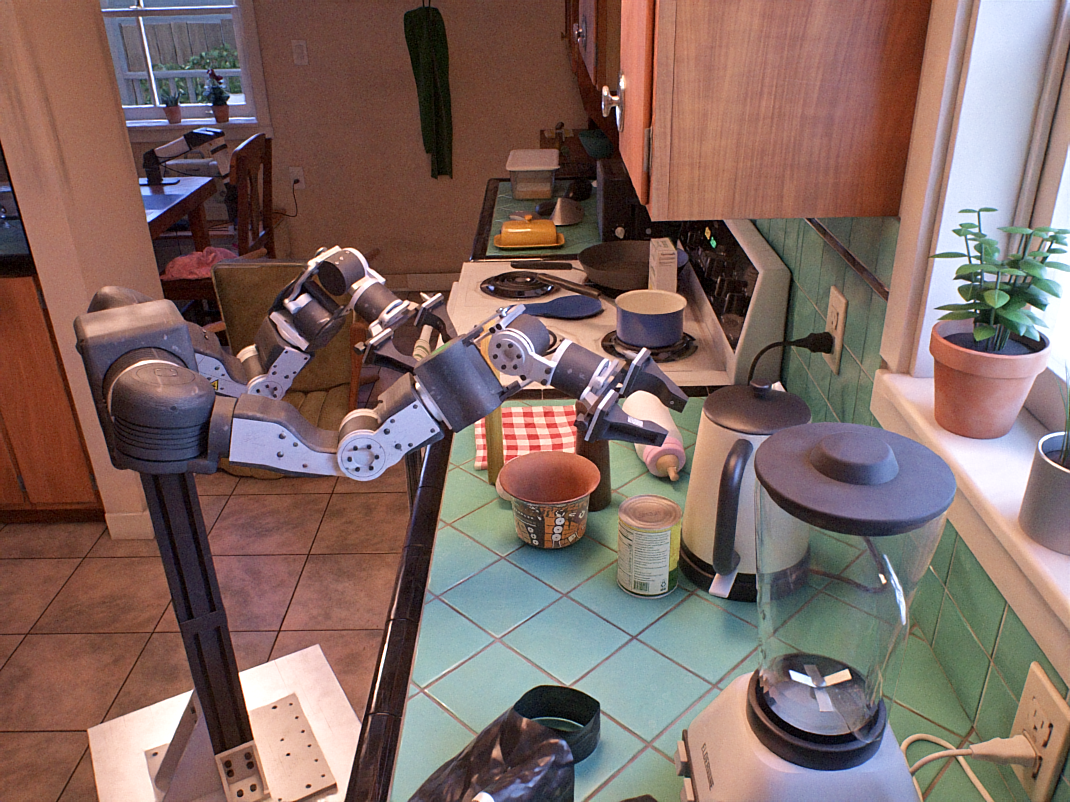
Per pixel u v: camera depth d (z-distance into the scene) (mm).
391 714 933
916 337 1046
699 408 1543
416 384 1025
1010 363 865
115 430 961
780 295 1546
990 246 841
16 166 2318
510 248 2377
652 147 1069
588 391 980
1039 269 825
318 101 4432
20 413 2663
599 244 2195
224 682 1310
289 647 2367
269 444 987
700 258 1990
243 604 2529
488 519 1255
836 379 1311
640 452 1350
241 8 4230
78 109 2446
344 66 4358
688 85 1022
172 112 4438
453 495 1313
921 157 986
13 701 2213
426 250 4772
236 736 1358
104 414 1043
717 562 1003
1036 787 771
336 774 1413
